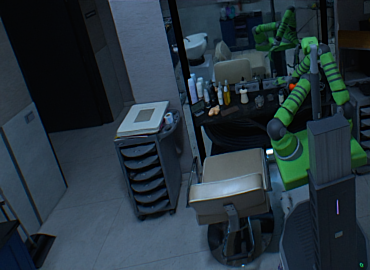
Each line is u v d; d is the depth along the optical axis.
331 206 1.348
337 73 1.647
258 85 2.373
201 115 2.210
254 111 2.189
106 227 2.207
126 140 2.014
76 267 1.942
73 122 3.491
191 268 1.862
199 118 2.174
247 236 1.998
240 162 2.096
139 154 2.001
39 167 2.334
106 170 2.797
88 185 2.635
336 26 2.386
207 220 1.743
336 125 1.284
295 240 1.748
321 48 1.724
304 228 1.813
